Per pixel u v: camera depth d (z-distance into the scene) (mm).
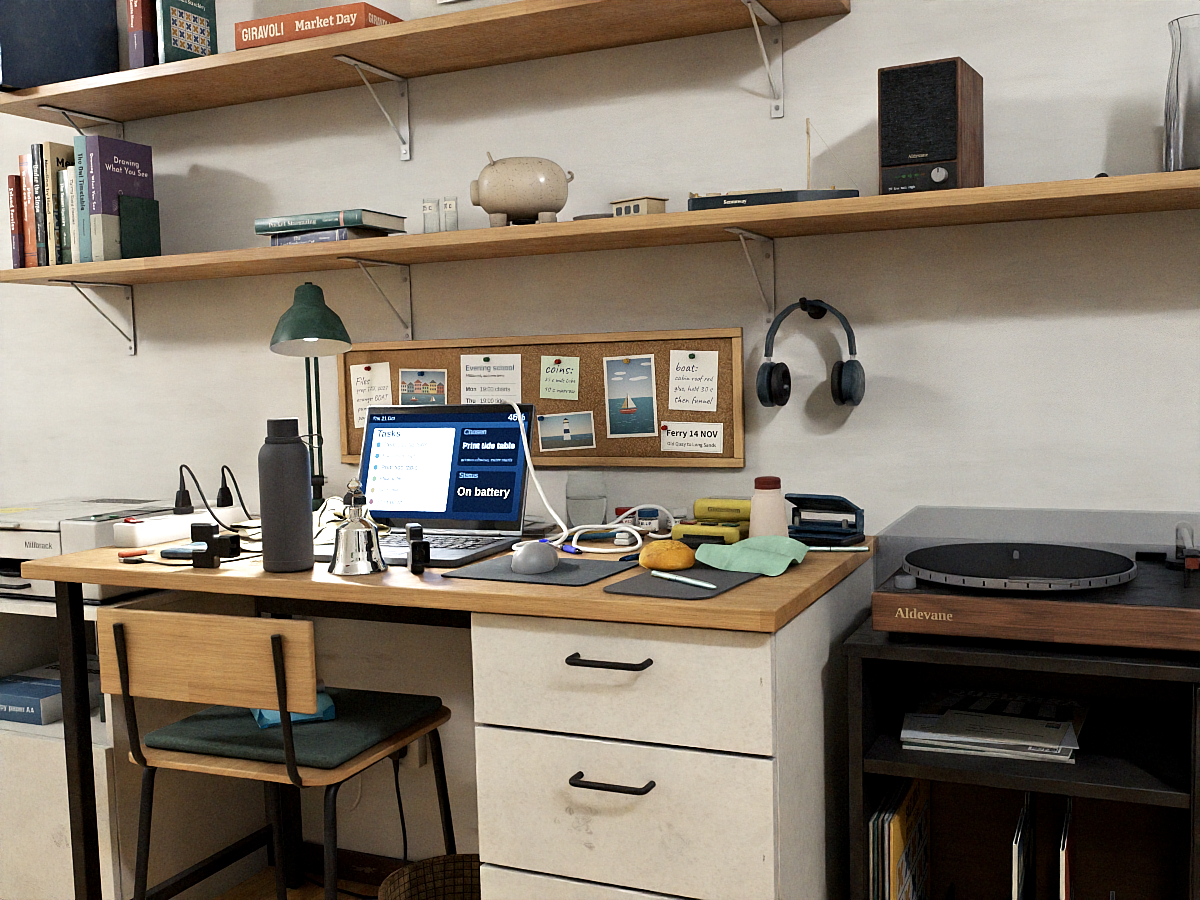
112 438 2550
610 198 2027
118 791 2075
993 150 1765
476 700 1513
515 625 1481
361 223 2012
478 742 1517
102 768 2056
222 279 2391
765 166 1910
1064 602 1384
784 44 1882
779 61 1881
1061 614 1385
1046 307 1751
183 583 1675
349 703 1954
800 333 1908
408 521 1932
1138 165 1685
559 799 1474
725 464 1960
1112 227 1706
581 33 1908
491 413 1924
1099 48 1694
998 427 1793
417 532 1611
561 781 1471
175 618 1690
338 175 2254
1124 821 1747
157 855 2159
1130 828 1744
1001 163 1762
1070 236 1730
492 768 1511
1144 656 1380
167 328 2461
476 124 2123
